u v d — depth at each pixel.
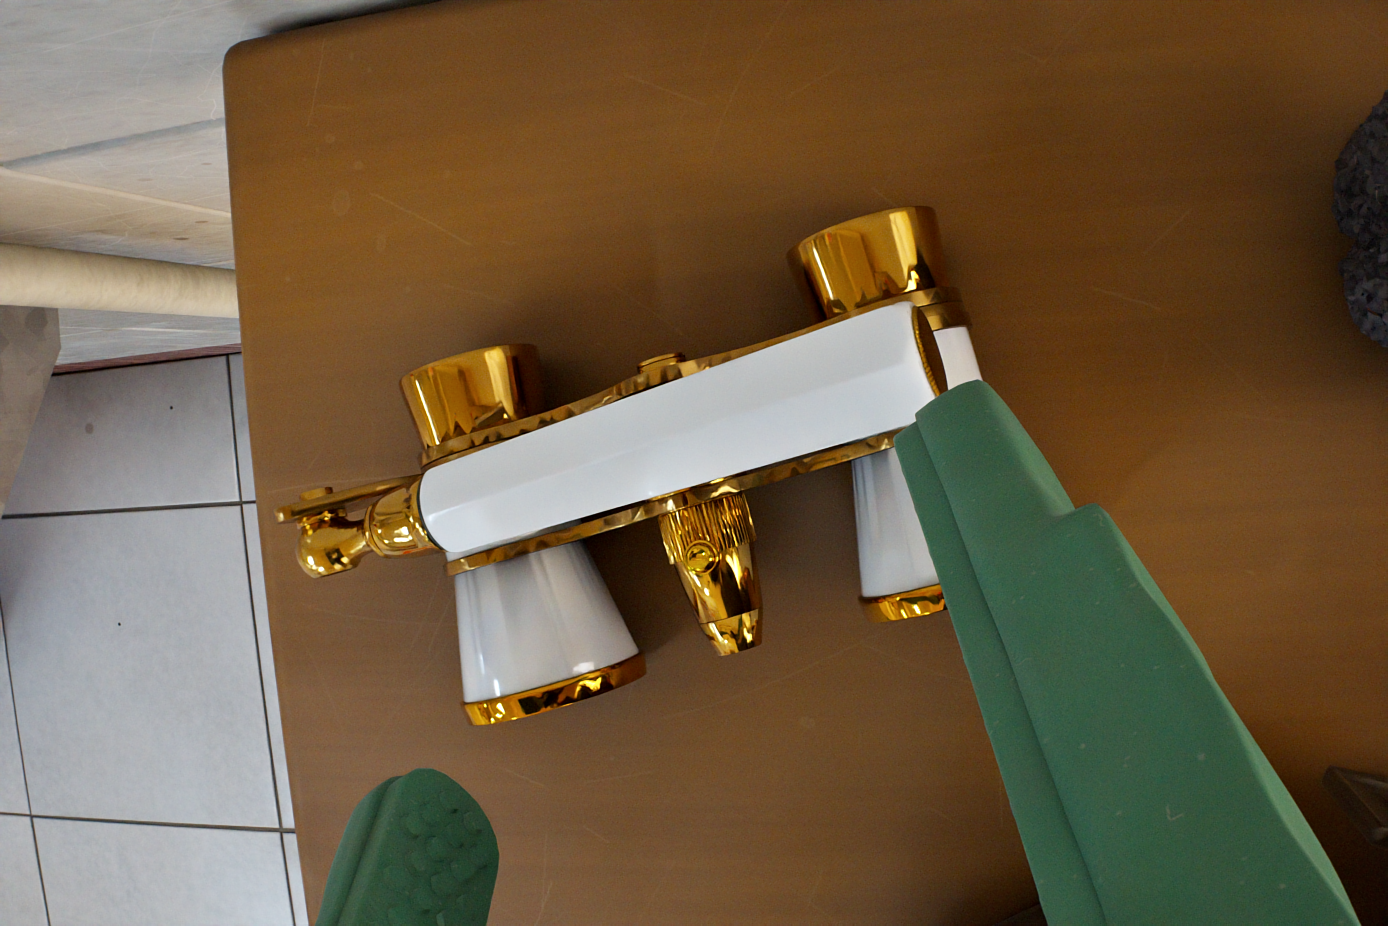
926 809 0.186
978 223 0.177
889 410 0.135
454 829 0.139
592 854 0.200
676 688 0.194
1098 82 0.171
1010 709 0.077
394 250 0.198
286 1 0.195
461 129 0.194
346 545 0.166
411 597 0.203
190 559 1.139
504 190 0.193
